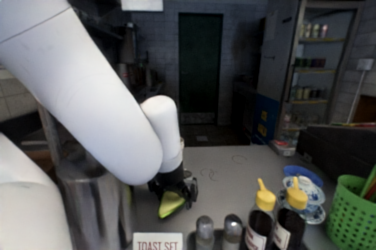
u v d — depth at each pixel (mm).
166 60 3245
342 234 362
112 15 2124
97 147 176
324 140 625
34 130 942
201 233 310
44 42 147
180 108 3664
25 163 176
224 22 3120
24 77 157
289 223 327
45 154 579
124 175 210
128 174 212
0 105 783
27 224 126
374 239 332
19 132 856
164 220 428
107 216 309
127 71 1618
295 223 327
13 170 165
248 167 649
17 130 846
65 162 317
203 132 3398
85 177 278
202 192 522
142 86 2033
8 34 134
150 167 232
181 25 3177
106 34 1574
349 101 1679
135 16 2980
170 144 318
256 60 3373
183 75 3459
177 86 3411
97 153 179
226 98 3563
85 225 301
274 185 555
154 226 412
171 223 420
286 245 330
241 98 3569
